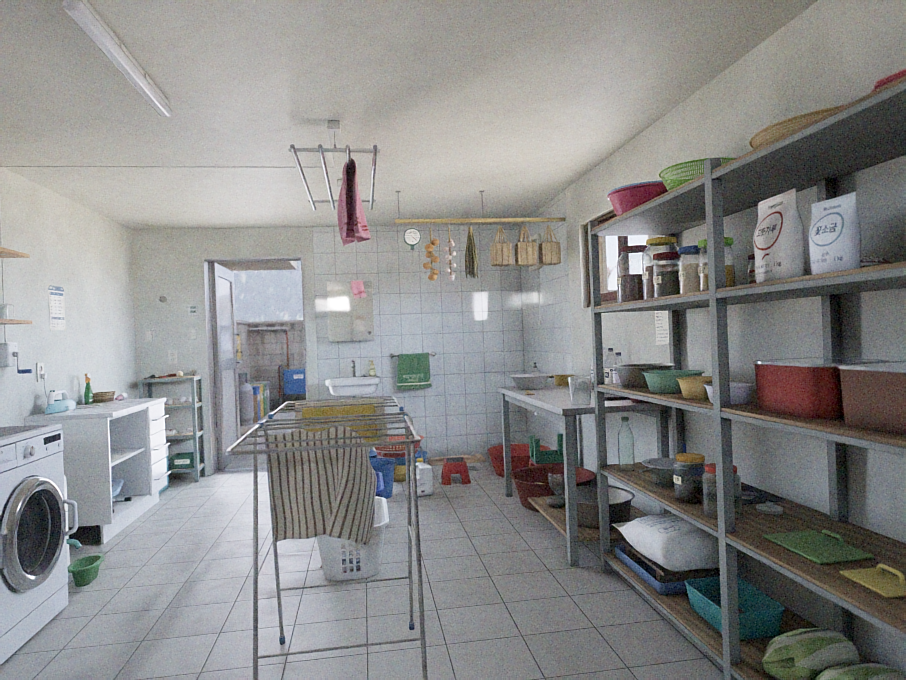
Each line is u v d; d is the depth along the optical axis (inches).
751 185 79.77
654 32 87.12
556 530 141.58
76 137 120.52
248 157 137.70
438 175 159.31
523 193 183.43
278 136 124.55
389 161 145.07
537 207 204.53
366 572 117.44
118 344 198.91
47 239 156.17
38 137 119.68
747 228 96.72
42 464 102.34
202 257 217.47
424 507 165.18
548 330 202.16
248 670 85.90
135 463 169.56
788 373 66.82
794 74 85.11
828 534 73.63
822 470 82.80
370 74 97.22
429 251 176.72
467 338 231.56
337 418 86.73
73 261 169.89
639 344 136.07
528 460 192.31
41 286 152.33
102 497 144.42
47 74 92.78
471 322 231.82
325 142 129.45
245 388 346.79
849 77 75.72
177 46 85.75
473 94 106.88
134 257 214.09
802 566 64.24
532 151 141.60
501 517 153.36
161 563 130.07
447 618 99.40
